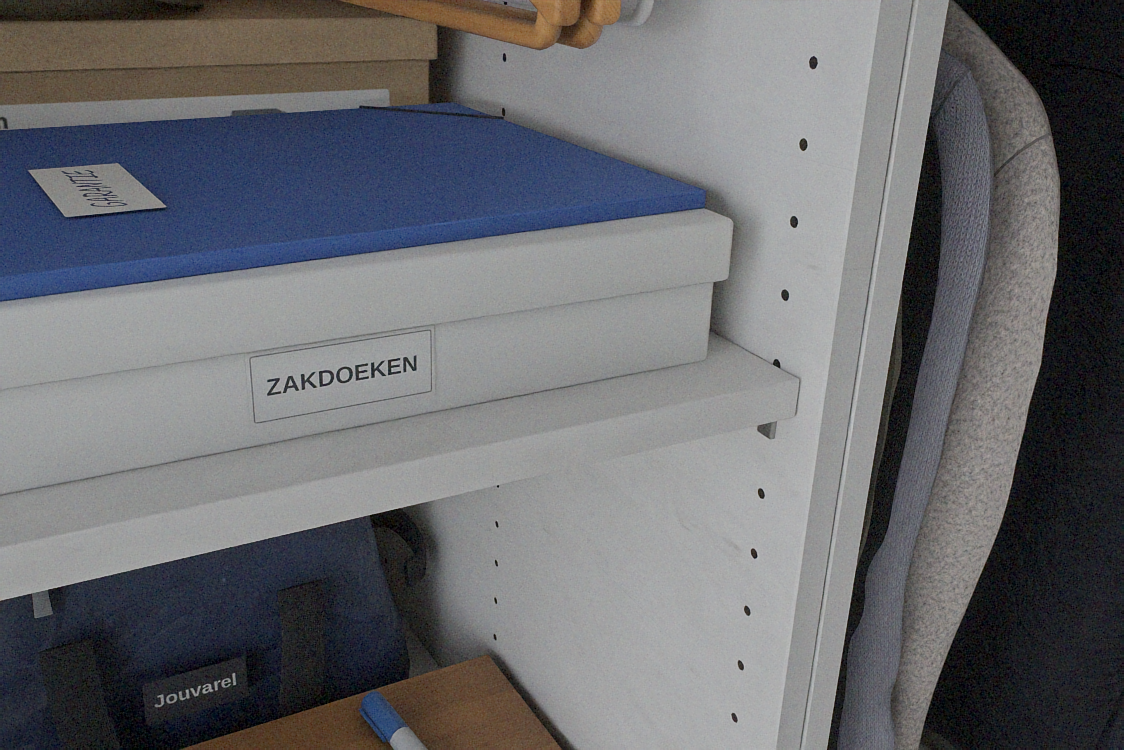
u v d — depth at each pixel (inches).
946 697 43.07
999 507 26.11
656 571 23.83
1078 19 32.50
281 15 25.57
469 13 19.34
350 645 31.85
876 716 26.87
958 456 25.82
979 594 40.68
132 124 21.97
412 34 26.48
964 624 41.44
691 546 22.46
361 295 15.37
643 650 24.88
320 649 30.07
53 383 13.94
